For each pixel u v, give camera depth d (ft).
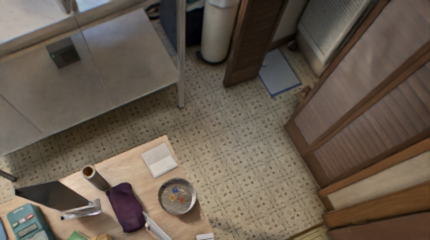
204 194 4.685
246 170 4.771
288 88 5.101
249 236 4.520
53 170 4.814
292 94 5.084
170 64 4.363
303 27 4.796
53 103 4.235
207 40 4.727
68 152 4.885
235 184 4.718
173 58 5.285
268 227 4.548
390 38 2.570
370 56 2.838
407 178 2.952
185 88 5.139
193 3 4.432
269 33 4.110
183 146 4.883
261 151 4.845
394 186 3.151
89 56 4.414
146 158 2.138
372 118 3.132
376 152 3.276
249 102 5.059
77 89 4.284
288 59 5.249
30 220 1.926
